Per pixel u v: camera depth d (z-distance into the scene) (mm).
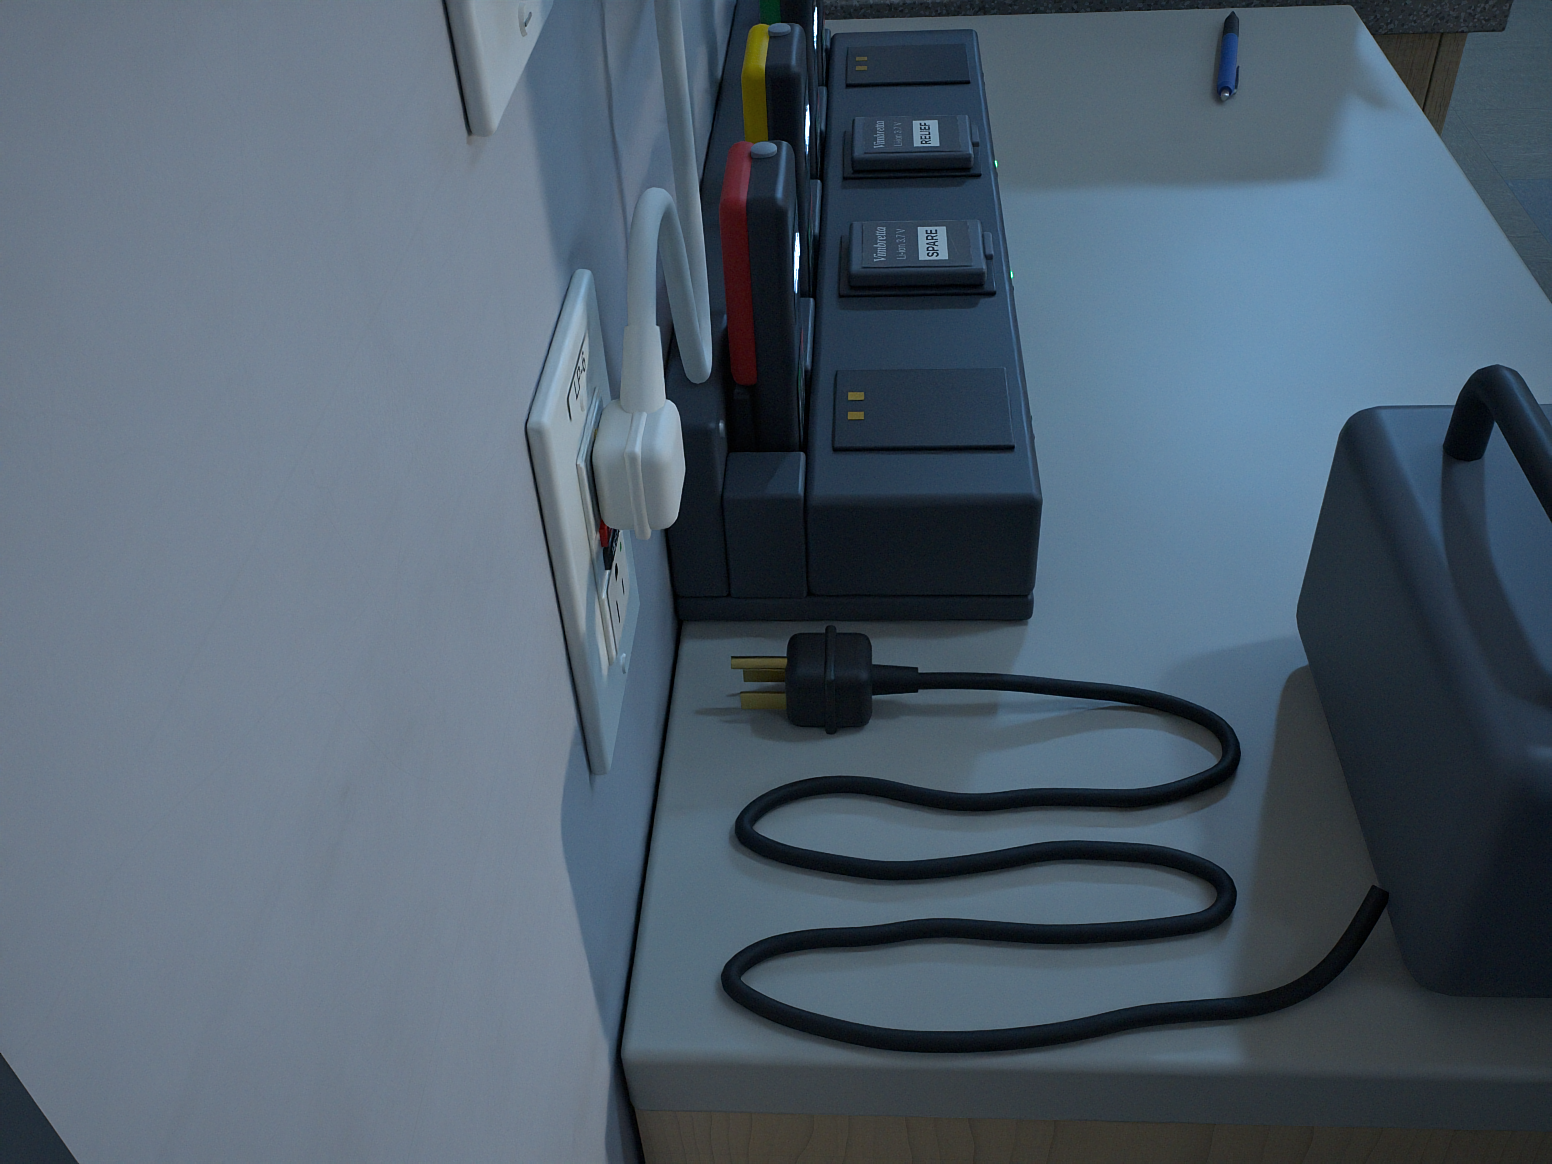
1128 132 871
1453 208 782
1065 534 595
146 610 156
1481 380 424
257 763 184
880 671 515
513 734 314
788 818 490
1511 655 384
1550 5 3321
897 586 546
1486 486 438
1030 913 457
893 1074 425
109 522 149
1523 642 388
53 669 139
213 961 172
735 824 484
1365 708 452
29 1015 135
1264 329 702
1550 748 361
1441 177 809
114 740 150
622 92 451
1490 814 368
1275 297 724
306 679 200
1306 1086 418
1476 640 390
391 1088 235
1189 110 890
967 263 621
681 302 416
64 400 141
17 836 133
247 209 182
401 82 241
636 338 365
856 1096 433
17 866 133
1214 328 705
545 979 343
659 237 397
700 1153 466
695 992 442
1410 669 413
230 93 177
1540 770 358
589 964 396
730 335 517
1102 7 1049
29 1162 143
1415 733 410
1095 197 811
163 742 160
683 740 519
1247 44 961
